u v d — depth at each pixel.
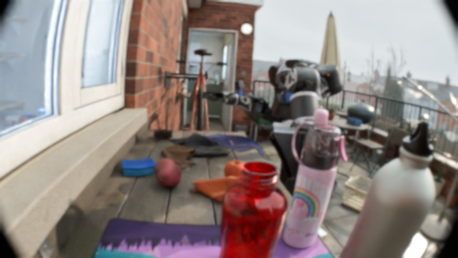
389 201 0.145
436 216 1.307
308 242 0.348
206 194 0.540
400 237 0.133
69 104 0.468
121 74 0.878
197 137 0.929
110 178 0.572
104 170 0.540
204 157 0.814
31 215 0.187
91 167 0.418
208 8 3.961
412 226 0.128
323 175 0.319
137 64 0.946
